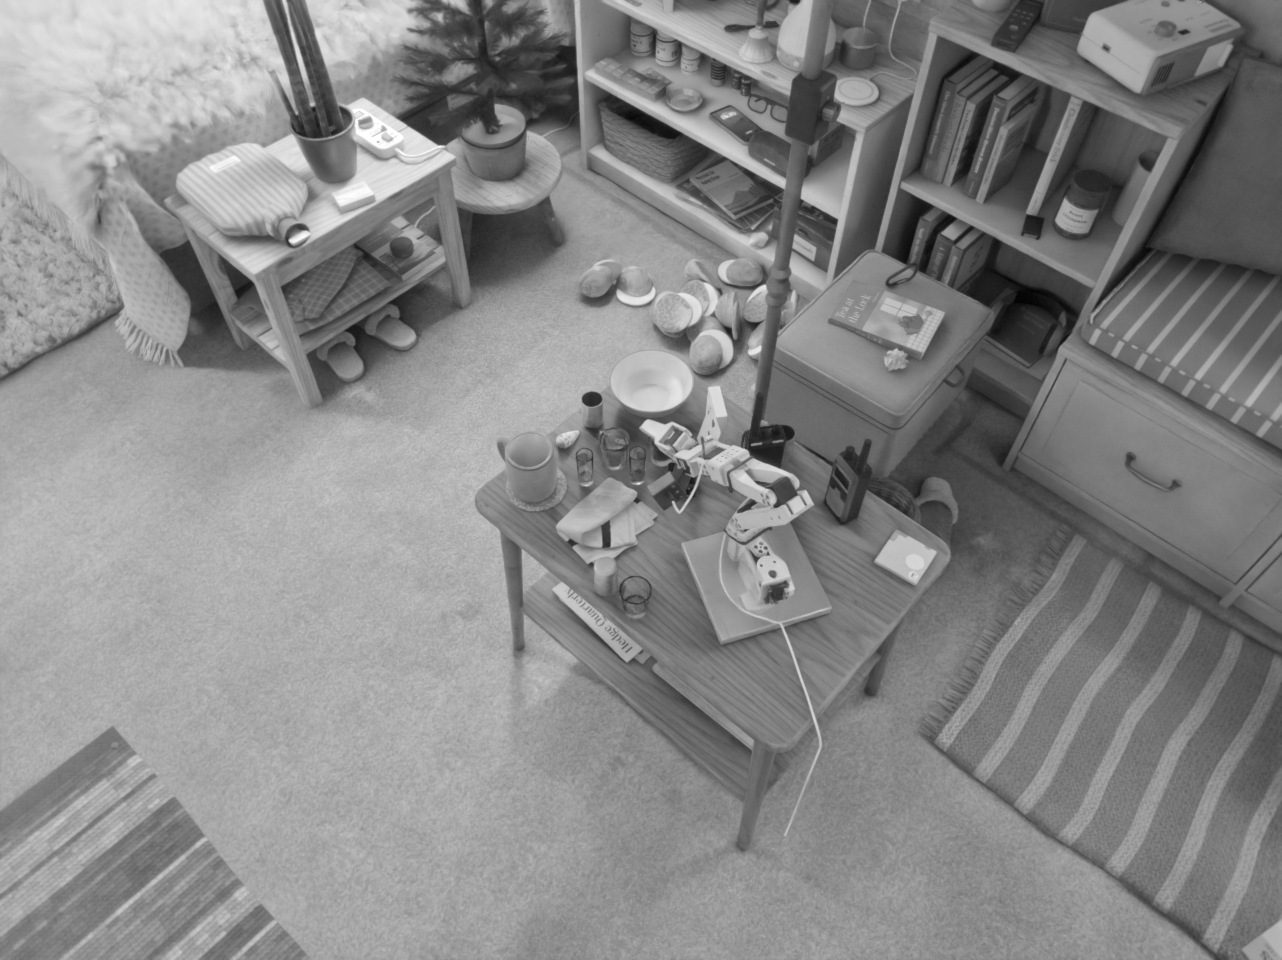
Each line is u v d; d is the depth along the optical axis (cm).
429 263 251.5
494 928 171.5
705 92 266.2
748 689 142.5
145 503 223.5
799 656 145.7
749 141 247.2
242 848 179.0
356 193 216.2
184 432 235.7
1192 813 183.9
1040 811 183.5
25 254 267.2
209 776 186.8
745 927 172.1
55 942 169.1
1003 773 187.7
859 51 224.4
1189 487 198.0
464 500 224.9
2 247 268.5
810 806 184.6
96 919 171.3
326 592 210.4
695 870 177.6
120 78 204.5
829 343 203.9
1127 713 195.6
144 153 214.5
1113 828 181.8
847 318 206.4
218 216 205.6
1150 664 201.9
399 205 225.5
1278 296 195.6
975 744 191.0
